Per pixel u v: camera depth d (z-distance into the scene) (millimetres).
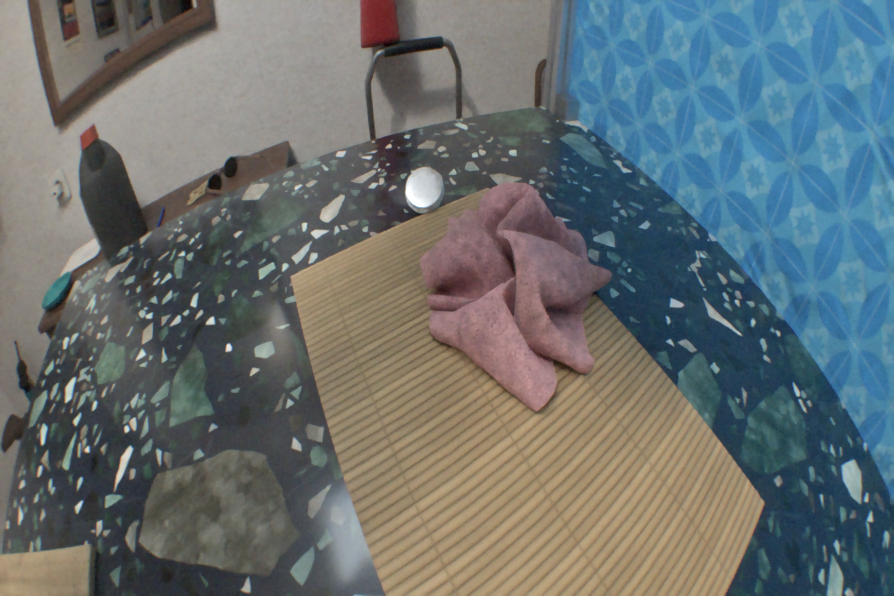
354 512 213
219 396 263
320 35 748
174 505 197
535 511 211
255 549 190
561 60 588
